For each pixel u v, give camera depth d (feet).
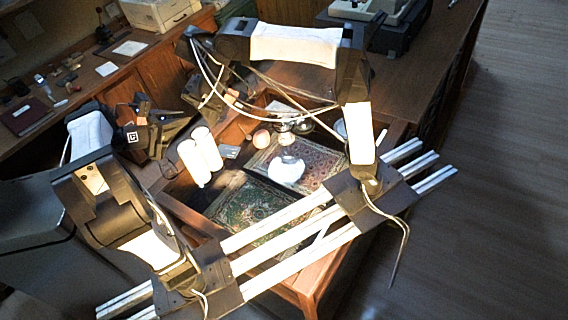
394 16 4.200
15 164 6.753
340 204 2.852
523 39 9.176
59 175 1.465
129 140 2.316
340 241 2.689
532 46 8.897
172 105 7.799
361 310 5.060
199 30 2.105
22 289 4.233
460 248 5.468
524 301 4.770
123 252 4.618
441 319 4.796
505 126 7.110
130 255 4.792
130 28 7.675
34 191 3.838
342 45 1.798
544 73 8.080
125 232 1.588
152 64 6.960
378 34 4.389
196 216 3.173
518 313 4.677
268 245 2.749
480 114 7.465
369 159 2.492
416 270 5.341
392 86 4.052
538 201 5.807
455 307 4.874
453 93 7.785
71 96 5.974
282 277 2.605
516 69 8.340
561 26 9.345
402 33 4.184
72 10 6.798
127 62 6.476
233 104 2.418
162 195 3.418
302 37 1.899
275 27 1.972
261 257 2.690
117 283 4.553
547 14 9.880
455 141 7.043
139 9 7.011
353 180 3.043
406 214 5.555
